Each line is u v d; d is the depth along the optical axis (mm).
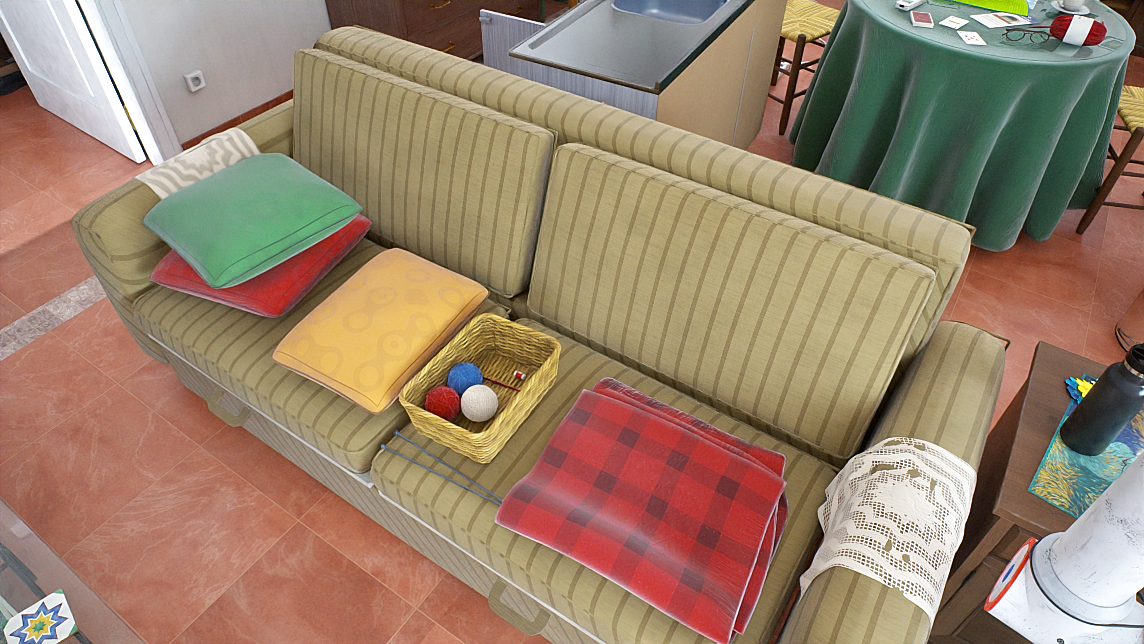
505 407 1482
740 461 1345
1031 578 866
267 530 1763
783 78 3575
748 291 1383
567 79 1888
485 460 1368
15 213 2698
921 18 2275
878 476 1189
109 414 2013
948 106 2264
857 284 1277
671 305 1477
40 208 2723
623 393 1465
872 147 2531
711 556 1223
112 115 2810
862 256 1264
